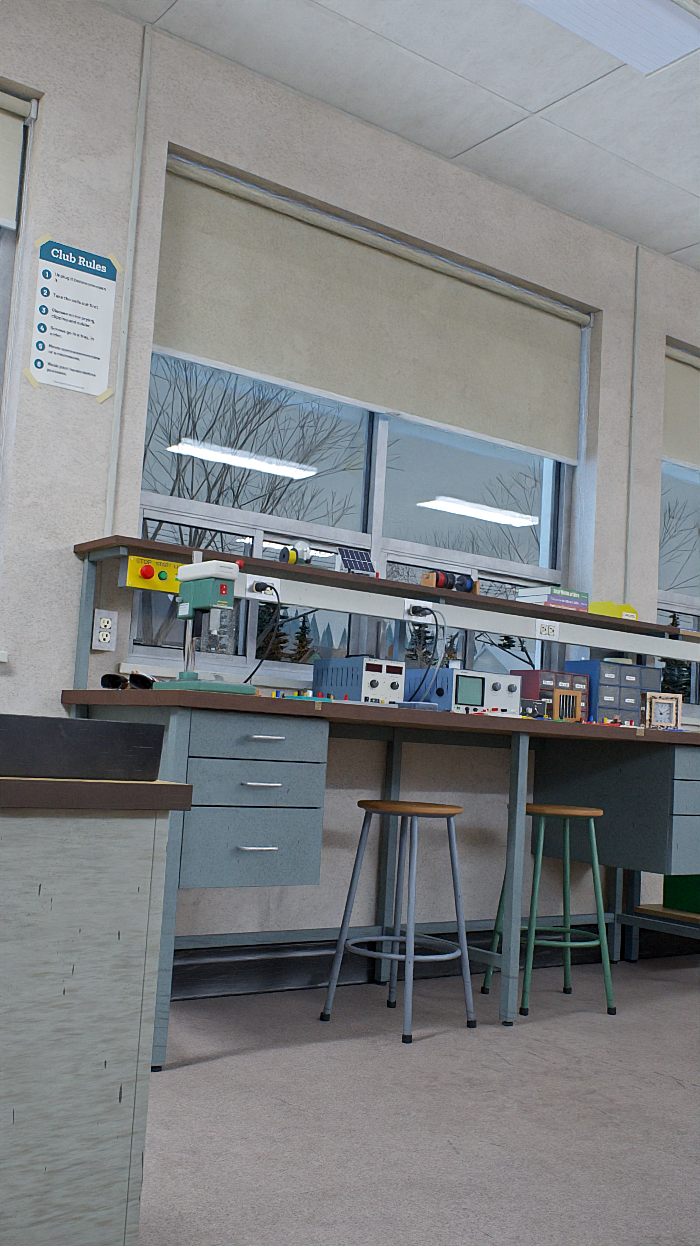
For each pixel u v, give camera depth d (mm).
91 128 3525
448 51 3692
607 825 4185
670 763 4000
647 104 3922
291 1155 2286
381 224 4180
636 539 4914
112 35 3581
